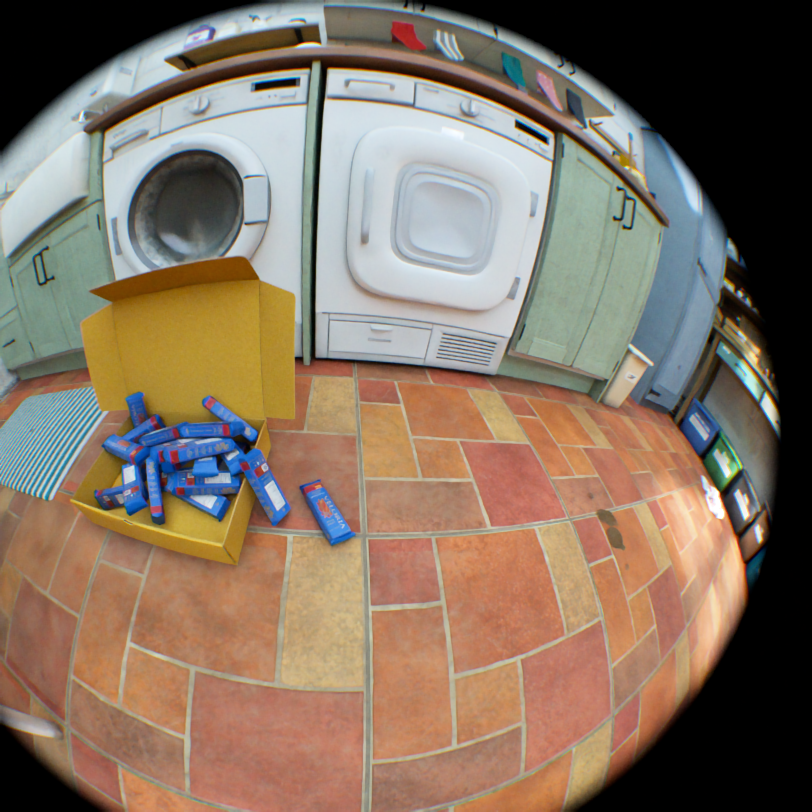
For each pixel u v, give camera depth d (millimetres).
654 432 686
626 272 389
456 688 216
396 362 755
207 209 680
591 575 304
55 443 452
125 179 305
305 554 359
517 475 481
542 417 644
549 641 237
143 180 310
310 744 165
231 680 219
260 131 299
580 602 271
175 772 88
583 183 254
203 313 358
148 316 355
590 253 402
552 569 327
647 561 282
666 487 437
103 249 425
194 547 304
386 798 97
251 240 474
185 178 500
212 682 211
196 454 352
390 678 235
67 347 621
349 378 704
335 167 382
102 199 321
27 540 261
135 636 228
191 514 384
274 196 430
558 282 498
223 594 302
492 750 130
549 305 554
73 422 514
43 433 472
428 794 93
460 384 725
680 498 392
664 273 438
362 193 403
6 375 619
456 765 125
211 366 405
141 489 339
